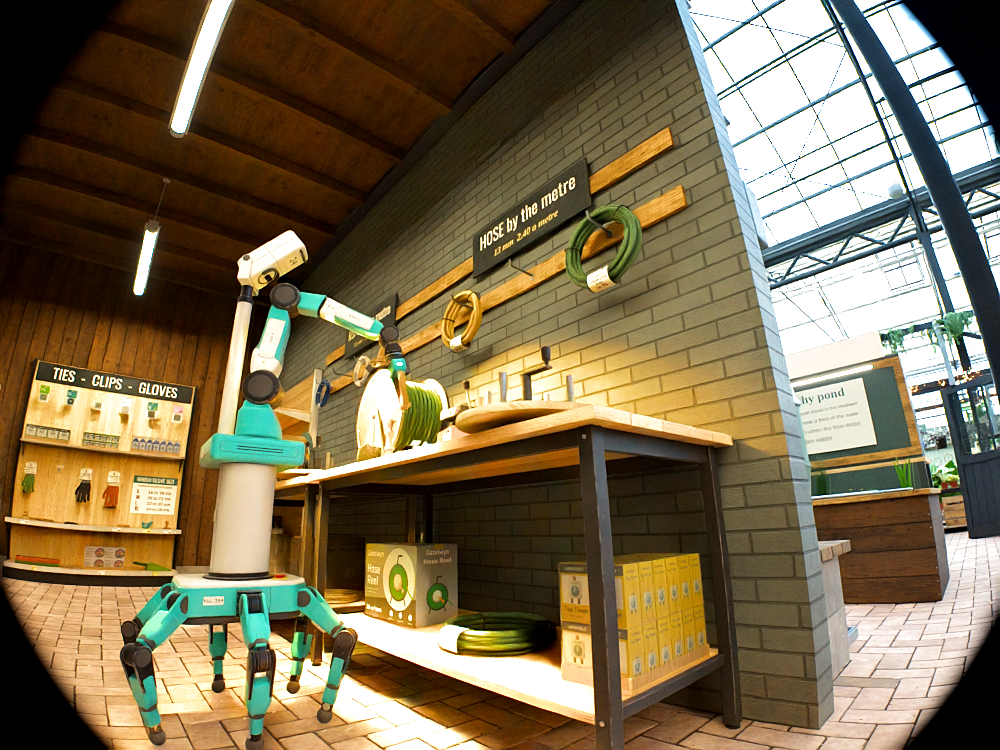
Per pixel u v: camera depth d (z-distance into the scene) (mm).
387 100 2939
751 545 1274
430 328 2776
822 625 1168
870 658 1512
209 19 1760
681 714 1262
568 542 1758
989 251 11302
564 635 1101
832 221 7625
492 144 2683
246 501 1352
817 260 7841
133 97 2677
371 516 2945
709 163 1593
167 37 2320
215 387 4946
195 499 4552
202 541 4495
